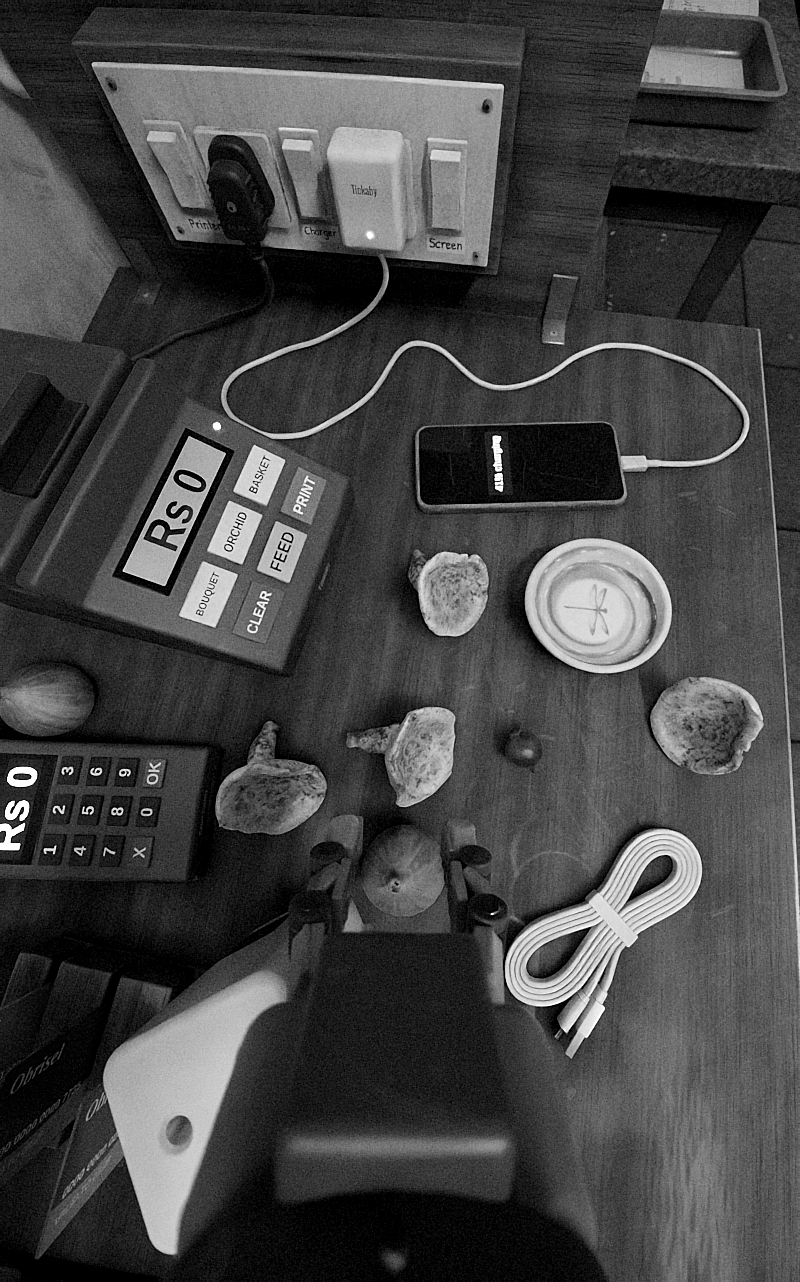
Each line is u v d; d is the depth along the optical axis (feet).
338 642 1.058
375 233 0.953
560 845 0.932
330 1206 0.186
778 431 4.186
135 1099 0.477
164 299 1.366
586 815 0.948
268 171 0.944
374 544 1.127
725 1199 0.767
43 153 1.144
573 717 1.004
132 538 0.847
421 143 0.879
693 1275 0.739
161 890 0.915
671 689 0.948
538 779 0.969
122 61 0.823
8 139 1.058
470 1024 0.238
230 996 0.504
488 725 1.001
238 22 0.811
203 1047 0.490
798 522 3.920
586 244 1.125
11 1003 0.708
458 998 0.253
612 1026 0.843
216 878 0.921
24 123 1.086
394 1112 0.197
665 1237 0.754
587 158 0.965
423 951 0.283
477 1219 0.186
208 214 1.055
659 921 0.891
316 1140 0.187
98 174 1.120
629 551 1.029
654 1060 0.827
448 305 1.330
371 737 0.943
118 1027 0.761
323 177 0.947
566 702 1.014
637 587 1.044
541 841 0.935
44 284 1.207
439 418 1.231
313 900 0.464
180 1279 0.187
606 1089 0.815
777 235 4.919
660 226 4.966
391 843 0.820
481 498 1.121
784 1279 0.735
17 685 0.875
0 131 1.038
